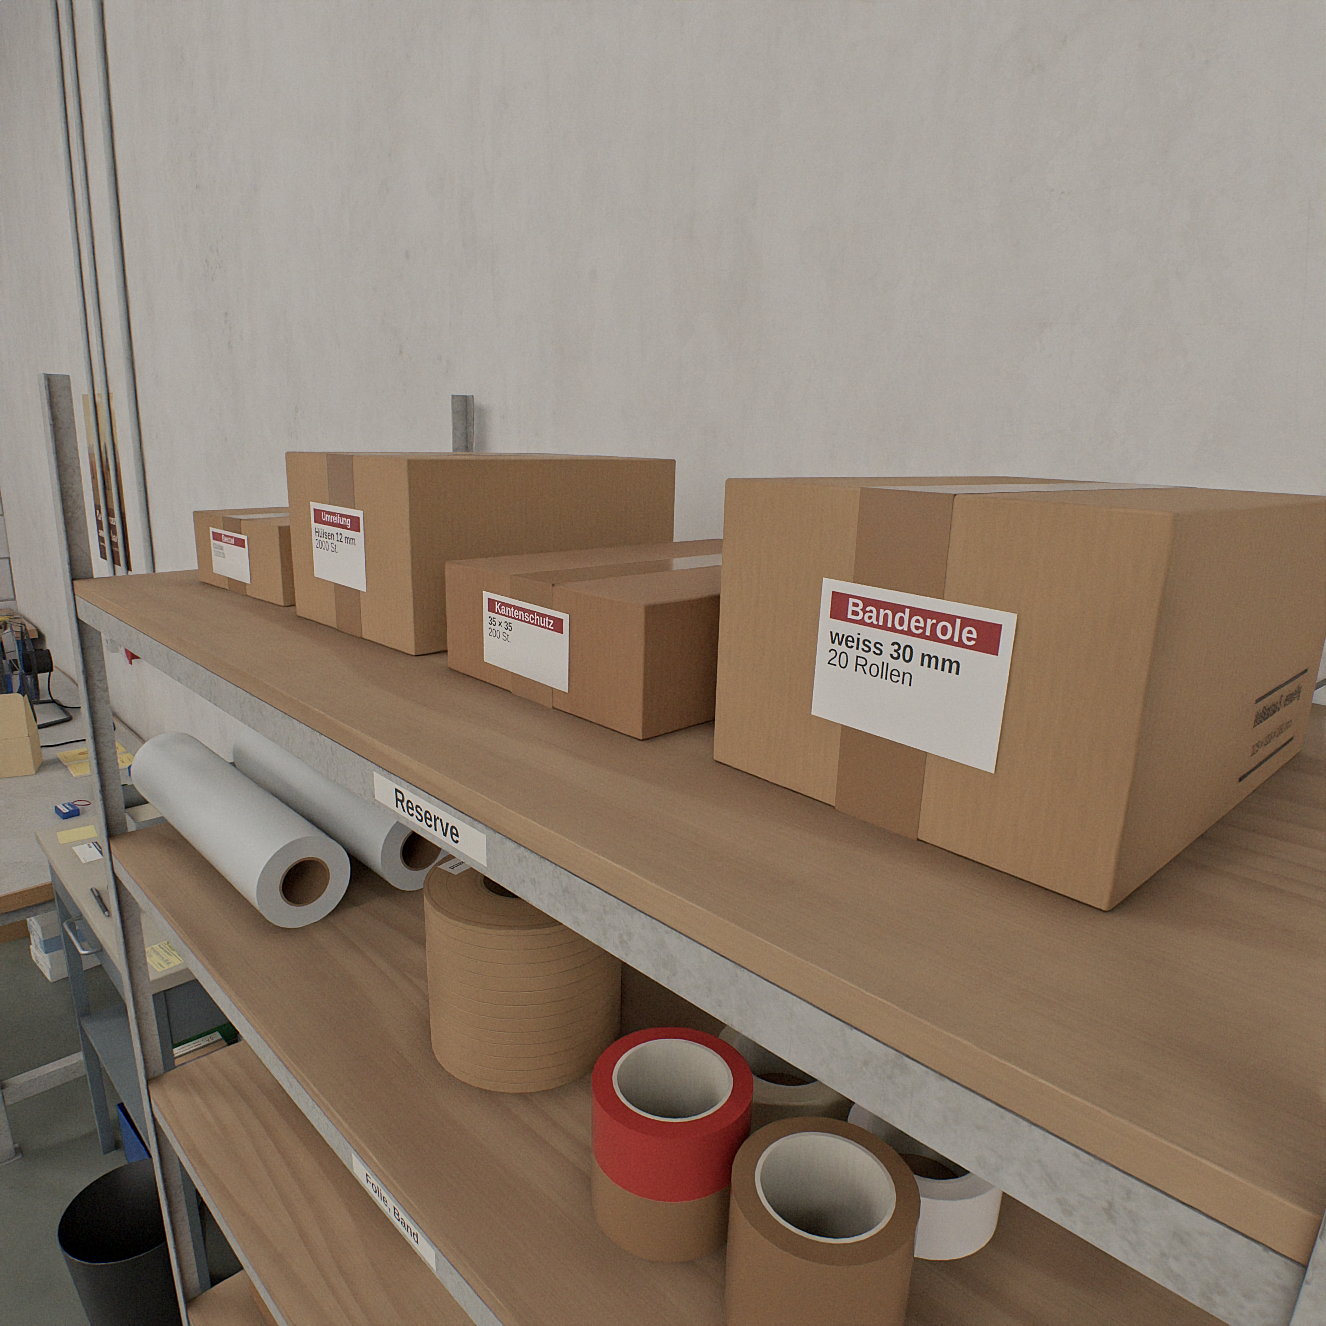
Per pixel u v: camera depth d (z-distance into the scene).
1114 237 0.732
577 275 1.203
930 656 0.393
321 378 1.781
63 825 2.067
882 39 0.845
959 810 0.394
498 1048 0.707
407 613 0.725
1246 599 0.394
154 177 2.292
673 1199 0.555
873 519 0.405
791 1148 0.548
